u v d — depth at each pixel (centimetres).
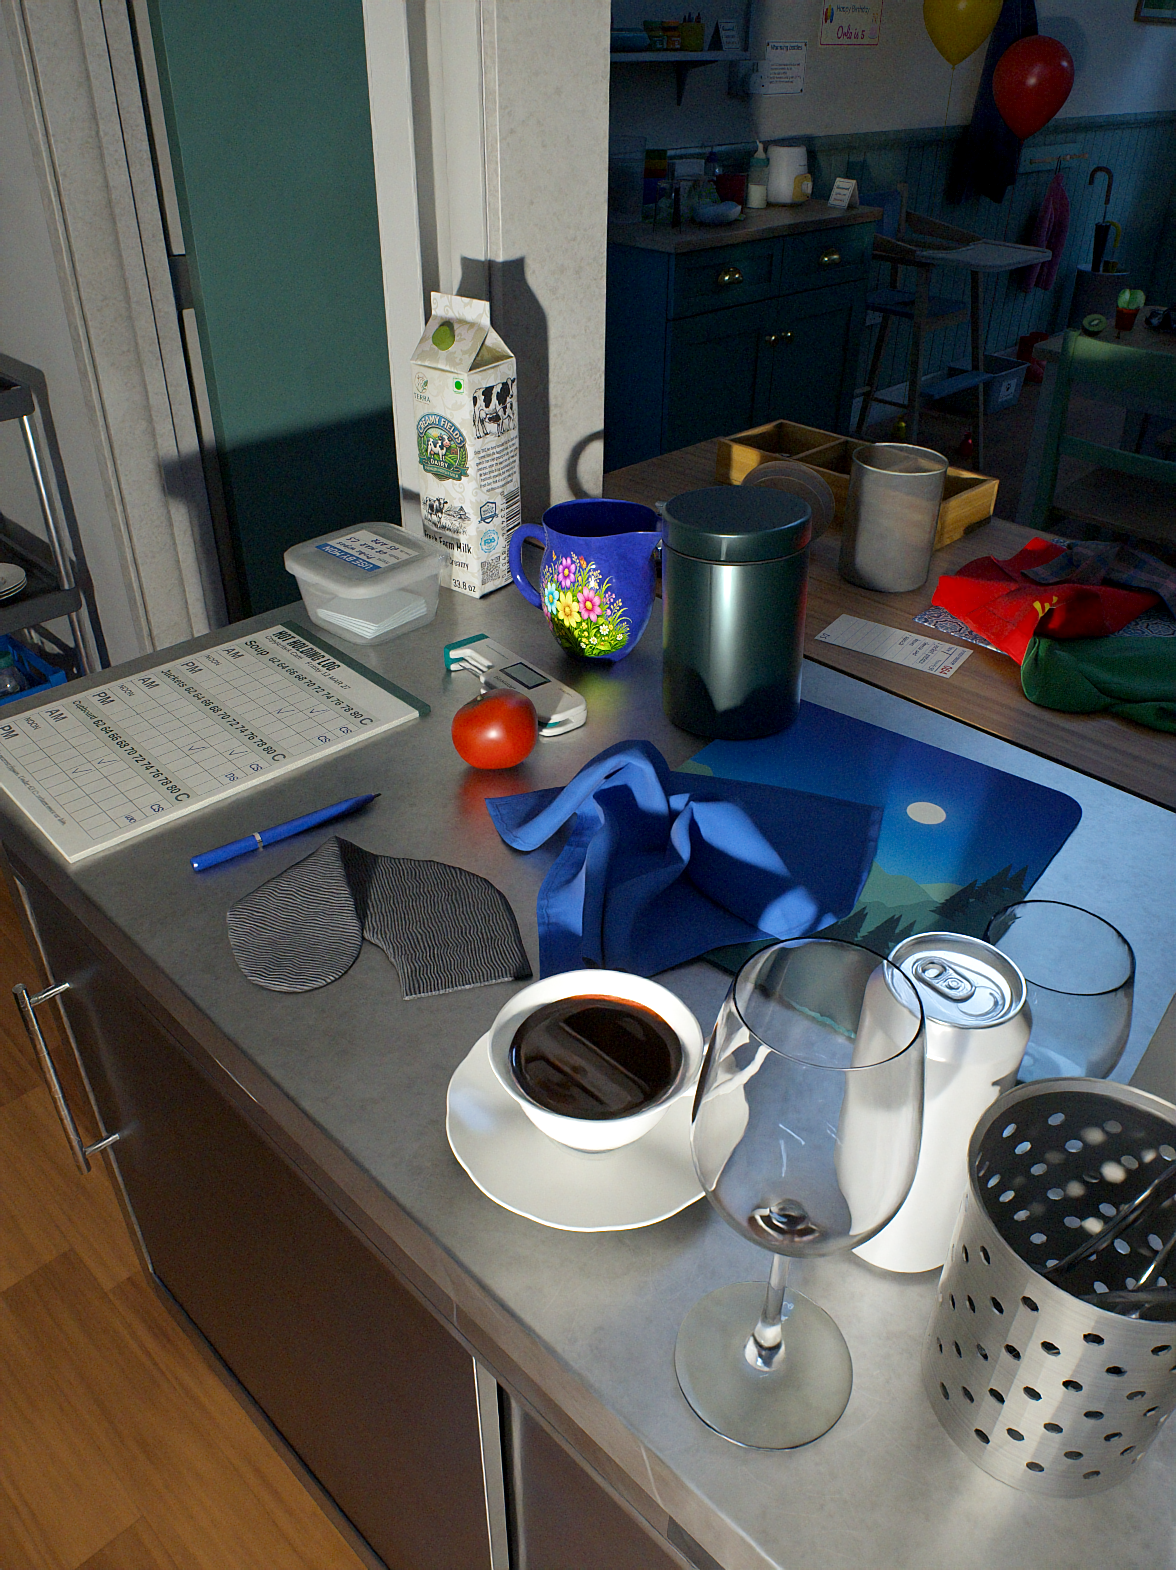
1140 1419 41.2
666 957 70.1
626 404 318.1
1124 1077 62.9
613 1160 57.2
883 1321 51.0
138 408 187.1
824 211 331.1
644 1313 51.3
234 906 72.5
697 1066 55.0
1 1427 134.1
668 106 323.6
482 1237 54.3
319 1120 59.9
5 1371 139.7
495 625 107.3
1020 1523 44.0
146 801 82.4
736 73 332.8
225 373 193.6
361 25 184.3
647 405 312.9
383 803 83.5
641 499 134.9
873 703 96.4
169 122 173.0
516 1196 54.3
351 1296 77.6
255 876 76.4
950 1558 43.0
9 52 161.8
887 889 75.5
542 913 73.5
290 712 92.9
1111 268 529.3
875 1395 48.2
